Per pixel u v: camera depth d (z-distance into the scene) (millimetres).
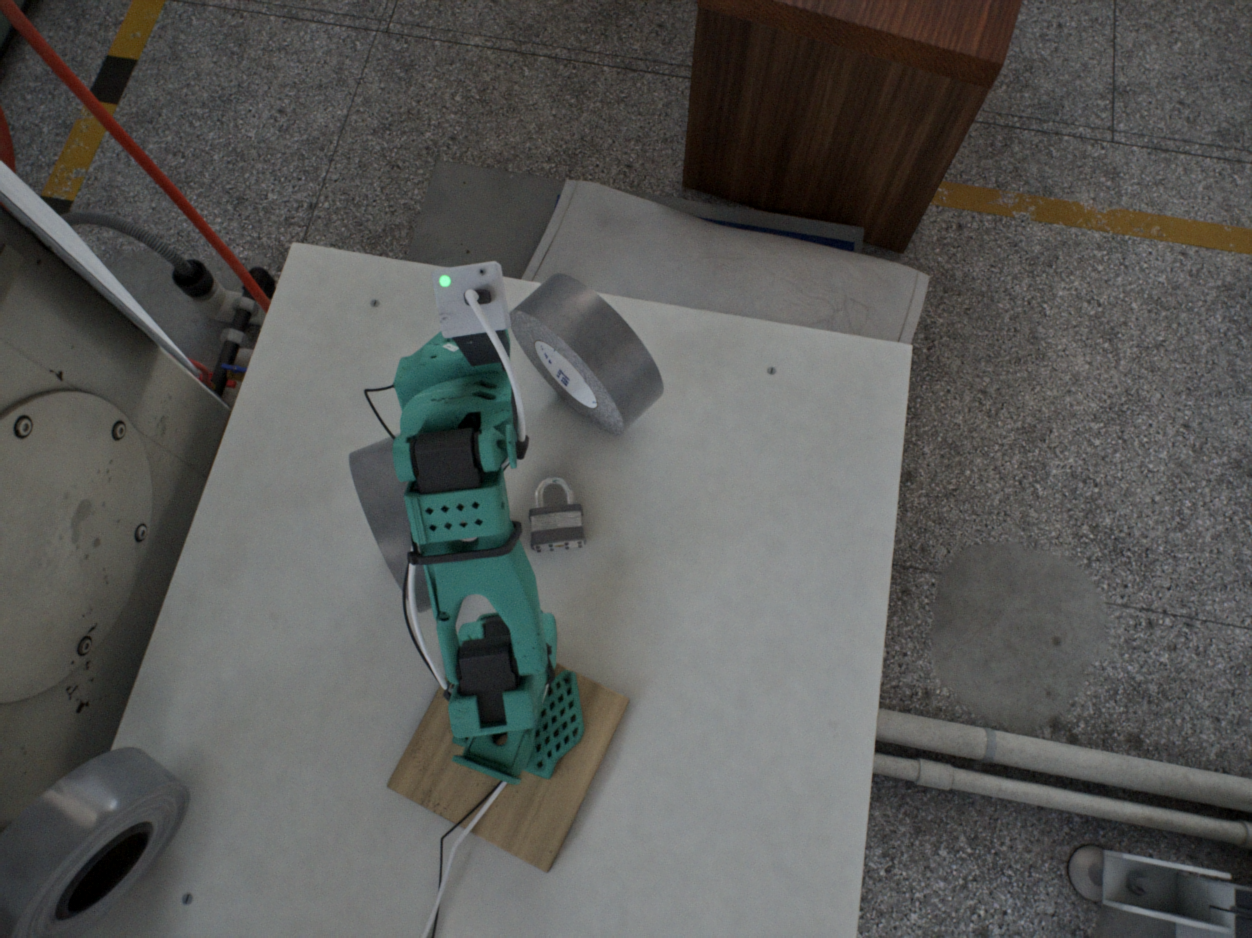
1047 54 1891
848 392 856
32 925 601
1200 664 1481
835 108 1447
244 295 1479
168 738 753
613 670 772
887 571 800
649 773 744
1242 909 1109
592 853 724
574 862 722
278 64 1879
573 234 1578
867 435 842
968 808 1409
